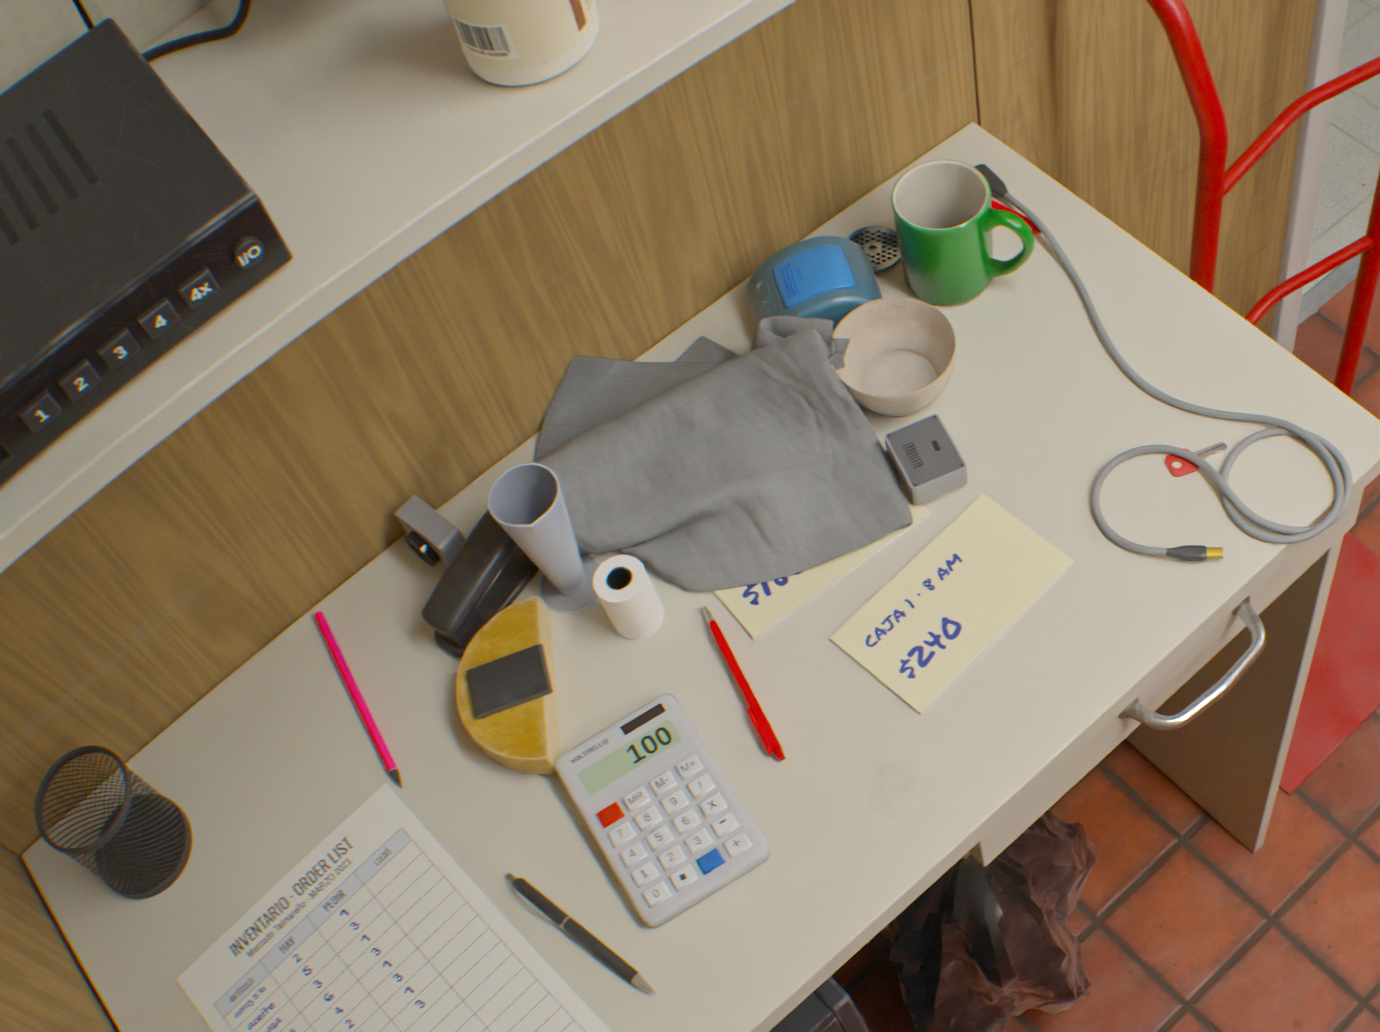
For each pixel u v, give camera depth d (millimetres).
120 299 621
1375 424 1252
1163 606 1172
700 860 1058
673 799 1077
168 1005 1012
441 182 712
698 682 1141
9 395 601
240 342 666
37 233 641
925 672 1142
